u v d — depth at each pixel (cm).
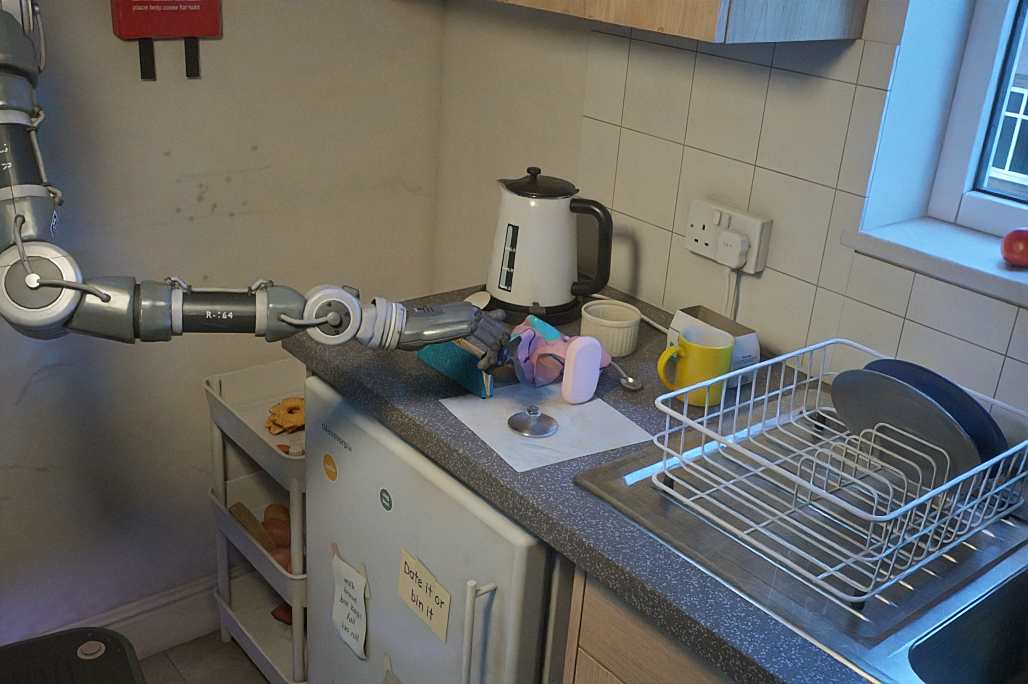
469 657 133.5
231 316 119.9
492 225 218.8
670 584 108.8
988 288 136.9
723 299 172.7
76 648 190.1
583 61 188.2
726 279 164.9
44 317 111.9
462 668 134.4
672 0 129.8
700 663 110.4
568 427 139.4
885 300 149.2
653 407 147.1
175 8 177.9
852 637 102.5
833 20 139.3
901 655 100.5
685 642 105.6
